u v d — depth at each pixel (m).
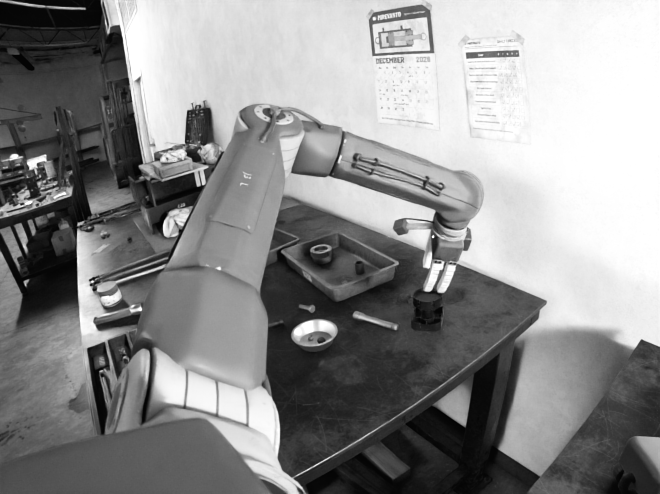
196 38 2.761
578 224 0.933
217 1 2.251
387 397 0.798
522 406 1.288
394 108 1.364
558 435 1.165
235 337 0.301
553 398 1.155
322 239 1.459
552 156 0.936
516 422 1.332
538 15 0.803
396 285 1.208
